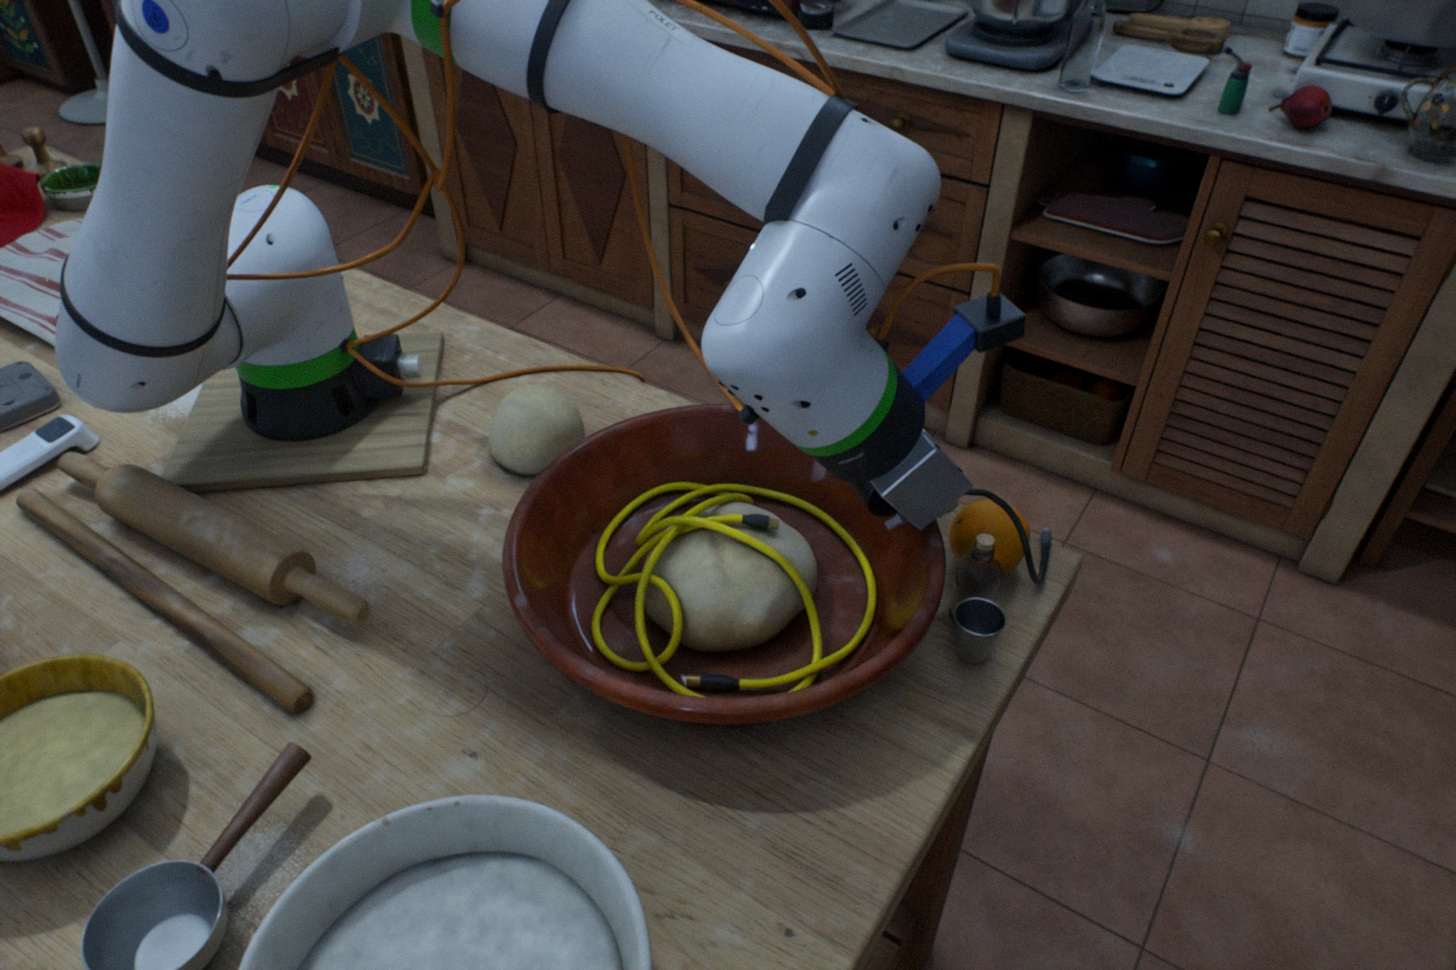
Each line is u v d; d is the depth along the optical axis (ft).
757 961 2.396
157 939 2.430
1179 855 5.587
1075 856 5.581
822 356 2.412
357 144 11.267
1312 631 6.802
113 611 3.229
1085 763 6.029
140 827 2.659
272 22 2.204
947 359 2.719
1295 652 6.667
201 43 2.158
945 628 3.174
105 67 14.303
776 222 2.470
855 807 2.702
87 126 13.397
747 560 3.009
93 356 2.941
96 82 13.617
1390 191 5.652
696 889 2.530
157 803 2.712
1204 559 7.317
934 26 7.260
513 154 9.305
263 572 3.131
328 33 2.411
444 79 9.292
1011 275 7.475
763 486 3.579
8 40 14.127
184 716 2.924
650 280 9.198
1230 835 5.678
